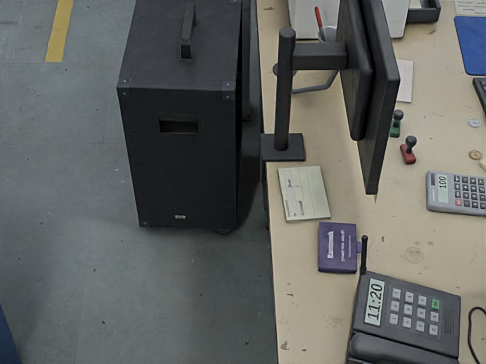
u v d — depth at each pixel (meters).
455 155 1.657
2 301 2.292
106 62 3.007
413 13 1.922
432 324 1.346
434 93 1.786
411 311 1.352
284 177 1.603
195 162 2.175
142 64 2.022
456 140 1.687
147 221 2.396
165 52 2.055
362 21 1.400
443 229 1.525
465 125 1.717
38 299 2.297
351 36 1.404
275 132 1.618
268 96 1.776
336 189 1.592
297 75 1.824
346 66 1.470
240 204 2.541
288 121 1.590
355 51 1.364
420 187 1.597
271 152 1.649
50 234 2.456
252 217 2.505
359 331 1.319
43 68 2.982
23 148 2.702
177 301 2.295
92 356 2.175
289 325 1.381
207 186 2.254
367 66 1.316
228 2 2.202
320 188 1.584
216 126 2.060
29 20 3.179
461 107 1.755
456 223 1.535
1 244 2.429
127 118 2.050
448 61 1.861
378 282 1.382
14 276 2.350
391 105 1.258
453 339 1.335
